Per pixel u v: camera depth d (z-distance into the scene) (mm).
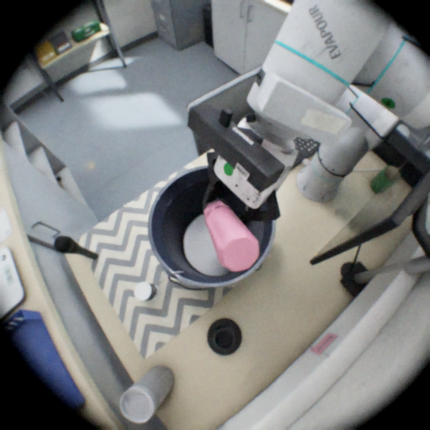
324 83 207
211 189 375
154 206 547
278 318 656
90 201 1620
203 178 613
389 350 351
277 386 446
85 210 1338
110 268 711
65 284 676
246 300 676
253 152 221
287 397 380
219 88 814
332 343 440
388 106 271
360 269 698
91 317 689
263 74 233
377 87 257
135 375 591
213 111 249
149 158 1766
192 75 2158
